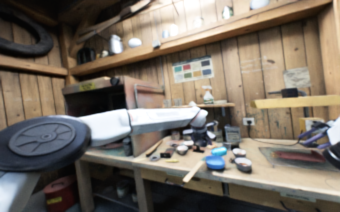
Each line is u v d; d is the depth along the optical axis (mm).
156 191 1085
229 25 911
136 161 739
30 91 1475
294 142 850
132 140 786
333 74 753
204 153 781
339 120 358
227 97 1074
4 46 1232
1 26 1328
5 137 145
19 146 144
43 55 1628
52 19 1614
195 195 1005
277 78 925
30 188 157
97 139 207
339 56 704
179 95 1249
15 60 1309
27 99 1444
